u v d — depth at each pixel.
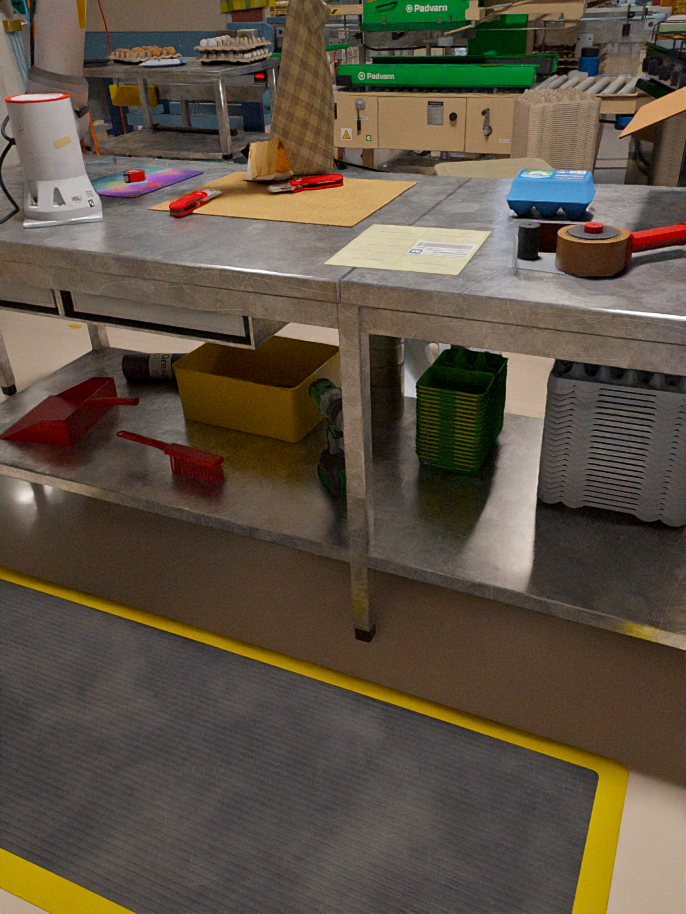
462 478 1.764
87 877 1.261
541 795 1.347
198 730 1.490
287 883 1.237
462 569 1.499
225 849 1.288
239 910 1.206
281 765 1.417
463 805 1.337
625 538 1.560
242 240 1.447
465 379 1.754
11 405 2.159
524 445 1.873
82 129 1.639
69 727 1.510
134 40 5.733
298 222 1.529
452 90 3.940
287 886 1.233
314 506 1.695
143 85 4.480
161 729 1.496
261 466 1.841
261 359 2.172
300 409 1.892
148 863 1.275
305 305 1.337
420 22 3.903
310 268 1.297
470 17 3.722
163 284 1.441
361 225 1.499
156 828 1.325
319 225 1.511
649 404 1.471
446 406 1.701
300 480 1.784
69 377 2.297
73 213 1.577
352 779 1.387
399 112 3.966
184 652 1.661
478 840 1.284
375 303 1.234
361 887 1.227
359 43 5.173
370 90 4.084
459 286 1.196
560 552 1.531
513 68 3.717
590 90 3.637
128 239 1.480
